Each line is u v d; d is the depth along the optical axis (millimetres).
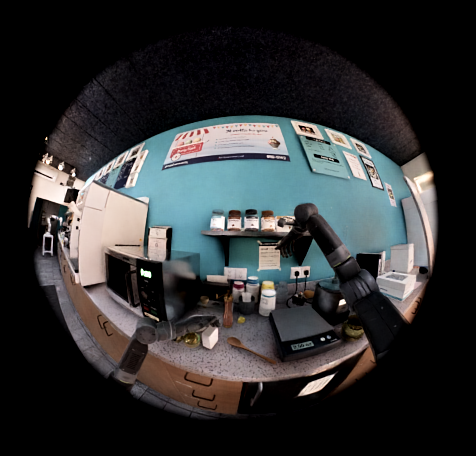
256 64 407
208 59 348
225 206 911
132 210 776
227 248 839
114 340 188
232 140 1036
